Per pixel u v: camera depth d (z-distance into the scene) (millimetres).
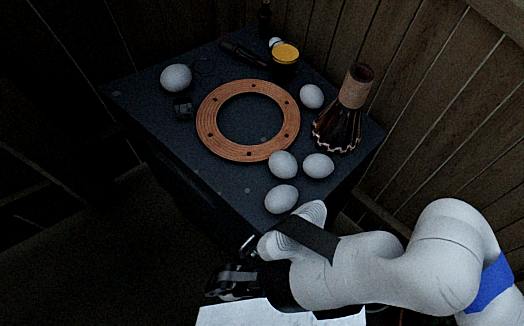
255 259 954
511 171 968
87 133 1058
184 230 1332
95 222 1223
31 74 829
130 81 725
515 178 976
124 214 1271
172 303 1190
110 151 1182
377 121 1122
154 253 1245
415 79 940
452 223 283
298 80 963
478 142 963
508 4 658
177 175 826
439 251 254
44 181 993
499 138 919
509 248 1190
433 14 800
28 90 849
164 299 1187
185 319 1182
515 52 759
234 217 753
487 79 832
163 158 791
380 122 1117
